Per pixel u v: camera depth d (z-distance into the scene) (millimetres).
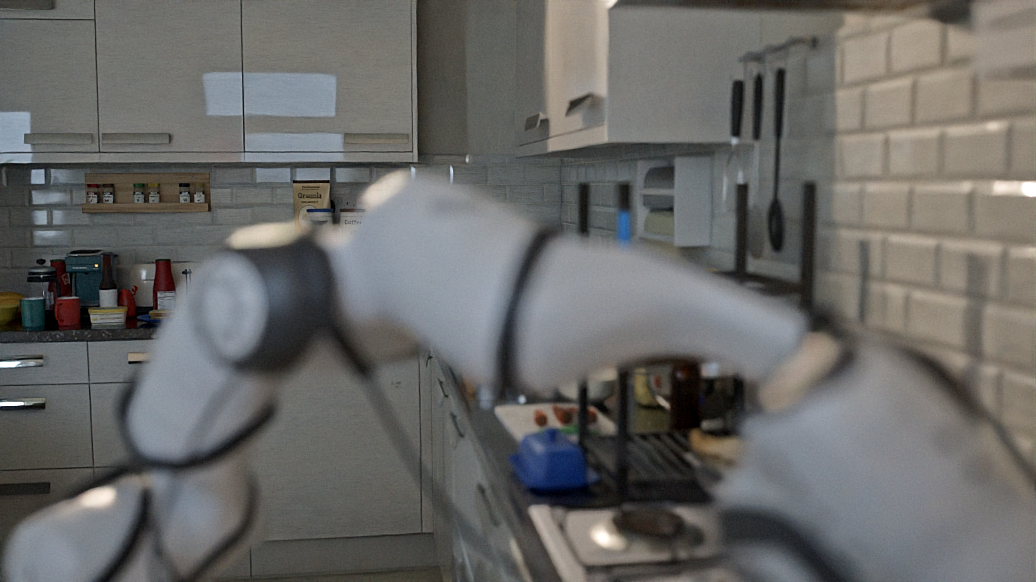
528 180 4093
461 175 4048
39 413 3330
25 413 3323
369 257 689
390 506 3548
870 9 1395
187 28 3535
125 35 3504
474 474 2136
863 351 478
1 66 3449
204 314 695
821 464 465
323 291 677
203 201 3854
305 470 3488
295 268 682
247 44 3573
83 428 3357
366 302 700
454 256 648
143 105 3536
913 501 451
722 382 1871
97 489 827
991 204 1286
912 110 1472
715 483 1350
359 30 3629
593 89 2125
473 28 4008
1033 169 1201
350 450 3507
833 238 1729
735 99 1985
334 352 724
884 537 459
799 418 468
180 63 3543
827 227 1761
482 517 1741
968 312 1345
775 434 478
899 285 1524
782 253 1943
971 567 450
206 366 795
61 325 3391
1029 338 1214
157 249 3890
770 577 530
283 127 3619
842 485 462
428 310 656
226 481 861
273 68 3595
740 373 1785
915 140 1462
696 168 2315
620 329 647
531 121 2749
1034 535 452
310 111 3629
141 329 3338
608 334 645
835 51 1706
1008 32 752
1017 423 1239
